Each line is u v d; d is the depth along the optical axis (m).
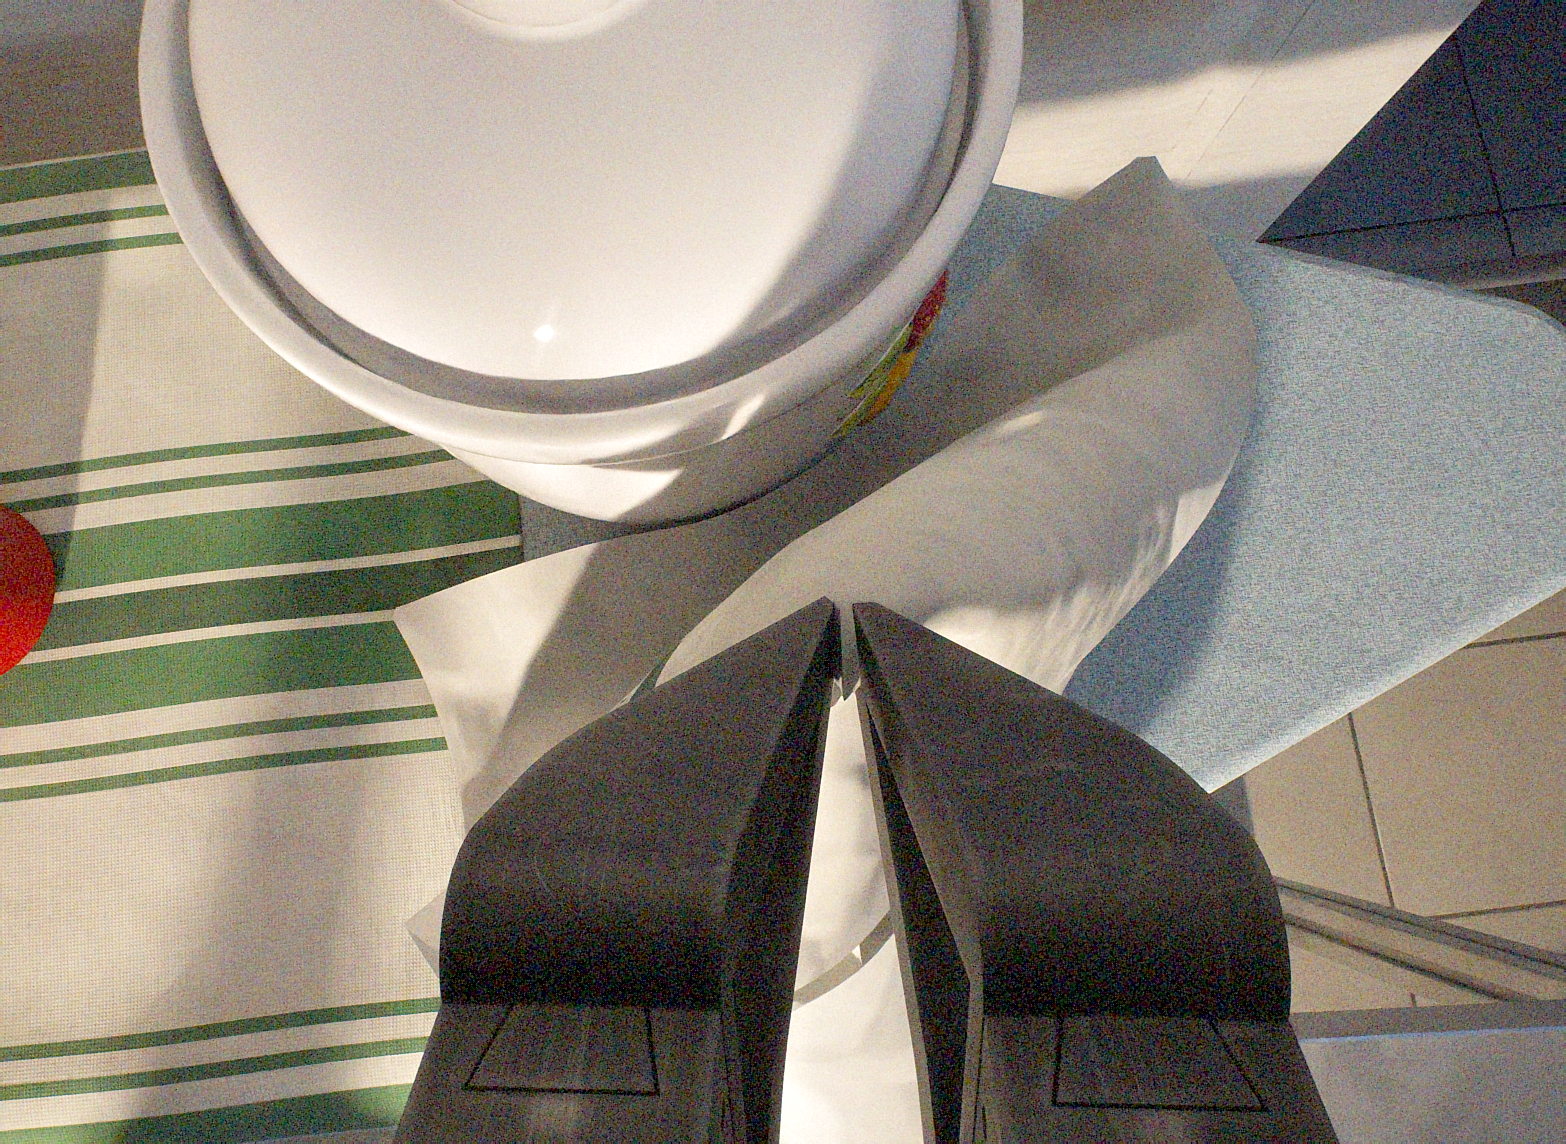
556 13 0.191
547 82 0.199
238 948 0.412
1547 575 0.424
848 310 0.235
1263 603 0.425
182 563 0.440
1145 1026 0.068
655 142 0.198
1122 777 0.081
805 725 0.113
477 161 0.198
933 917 0.108
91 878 0.419
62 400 0.454
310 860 0.417
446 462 0.443
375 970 0.408
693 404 0.215
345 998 0.406
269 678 0.430
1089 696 0.421
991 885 0.069
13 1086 0.403
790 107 0.200
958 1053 0.098
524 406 0.234
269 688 0.429
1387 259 1.370
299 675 0.430
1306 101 0.700
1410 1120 0.470
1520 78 1.408
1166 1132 0.062
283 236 0.212
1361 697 0.420
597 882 0.072
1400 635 0.421
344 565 0.437
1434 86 1.410
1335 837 1.249
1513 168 1.386
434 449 0.445
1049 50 0.617
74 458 0.449
